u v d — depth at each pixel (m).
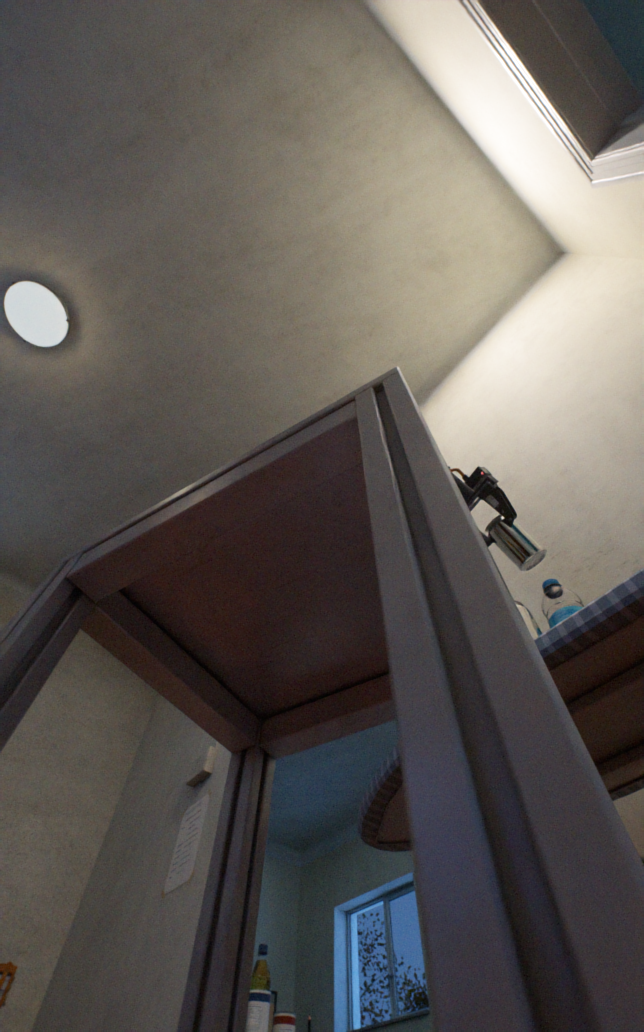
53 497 2.839
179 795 2.085
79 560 0.430
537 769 0.094
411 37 1.587
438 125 1.879
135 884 1.934
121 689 3.196
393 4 1.503
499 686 0.112
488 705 0.111
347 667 0.530
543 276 2.112
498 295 2.214
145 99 1.844
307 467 0.352
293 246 2.112
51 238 2.103
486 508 1.461
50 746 2.684
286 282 2.192
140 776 2.657
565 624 0.538
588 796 0.086
